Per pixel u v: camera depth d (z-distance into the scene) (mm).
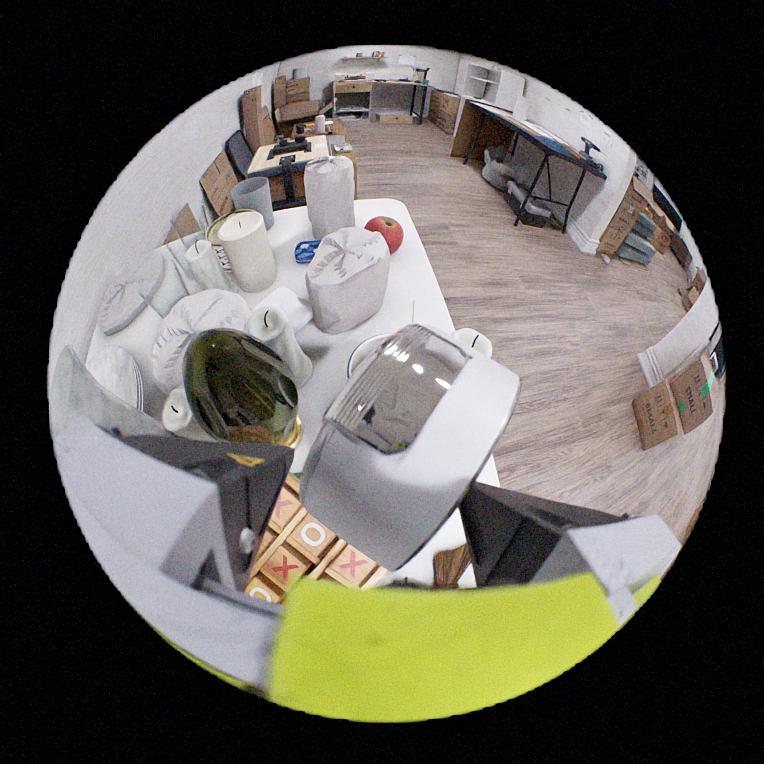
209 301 332
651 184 2148
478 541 78
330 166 350
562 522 52
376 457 82
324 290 322
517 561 56
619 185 1074
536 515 65
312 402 369
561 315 1434
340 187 381
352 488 85
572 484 1062
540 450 1120
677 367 1089
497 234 1672
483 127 1812
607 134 745
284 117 2221
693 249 1788
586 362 1322
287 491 281
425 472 79
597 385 1272
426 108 2771
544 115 1324
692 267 2173
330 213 423
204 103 510
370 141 2256
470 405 86
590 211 1505
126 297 390
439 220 1671
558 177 1673
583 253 1741
